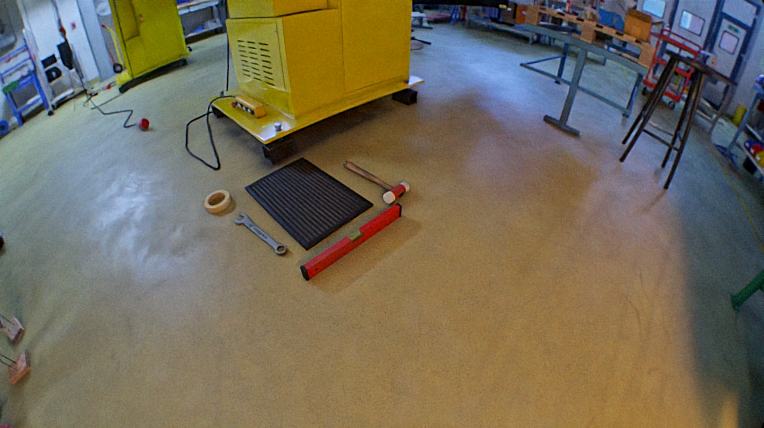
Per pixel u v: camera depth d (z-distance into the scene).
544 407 0.540
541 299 0.767
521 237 0.948
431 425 0.548
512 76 2.321
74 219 1.057
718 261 0.754
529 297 0.776
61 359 0.565
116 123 1.932
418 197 1.106
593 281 0.790
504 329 0.712
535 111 1.748
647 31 0.876
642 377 0.525
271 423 0.551
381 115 1.617
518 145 1.398
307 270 0.824
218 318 0.749
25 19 2.142
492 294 0.795
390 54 1.513
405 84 1.648
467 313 0.757
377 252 0.923
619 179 1.205
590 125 1.665
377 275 0.861
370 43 1.377
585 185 1.161
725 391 0.380
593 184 1.168
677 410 0.416
